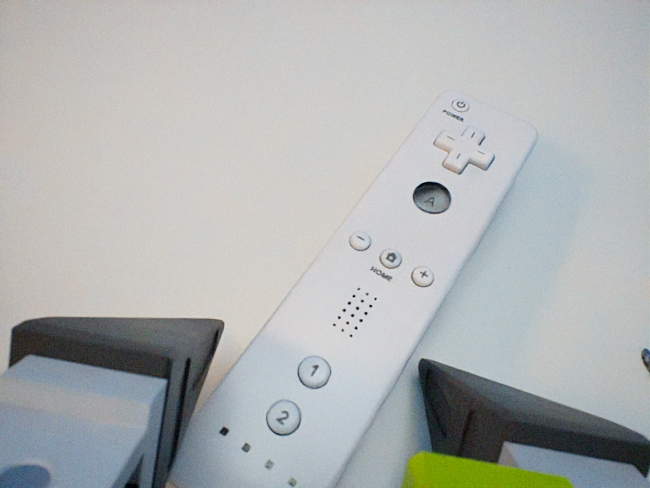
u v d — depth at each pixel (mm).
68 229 174
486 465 66
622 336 160
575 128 203
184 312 160
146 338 88
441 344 157
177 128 198
